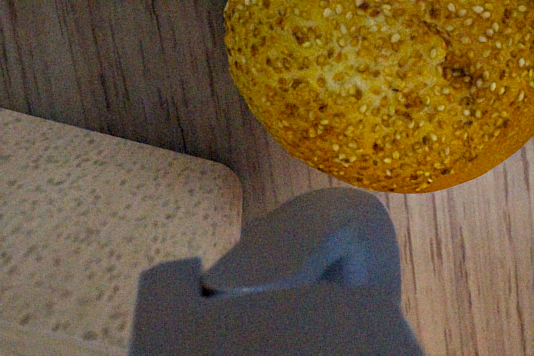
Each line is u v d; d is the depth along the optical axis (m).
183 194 0.224
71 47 0.244
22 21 0.242
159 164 0.237
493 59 0.209
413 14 0.205
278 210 0.141
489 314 0.268
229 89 0.248
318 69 0.210
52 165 0.220
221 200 0.228
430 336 0.270
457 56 0.209
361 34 0.206
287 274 0.112
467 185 0.256
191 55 0.245
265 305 0.105
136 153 0.240
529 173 0.255
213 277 0.115
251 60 0.218
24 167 0.215
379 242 0.137
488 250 0.262
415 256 0.262
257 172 0.255
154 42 0.244
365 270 0.132
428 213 0.258
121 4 0.241
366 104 0.211
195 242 0.203
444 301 0.267
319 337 0.095
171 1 0.240
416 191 0.234
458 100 0.212
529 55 0.213
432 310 0.267
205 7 0.241
